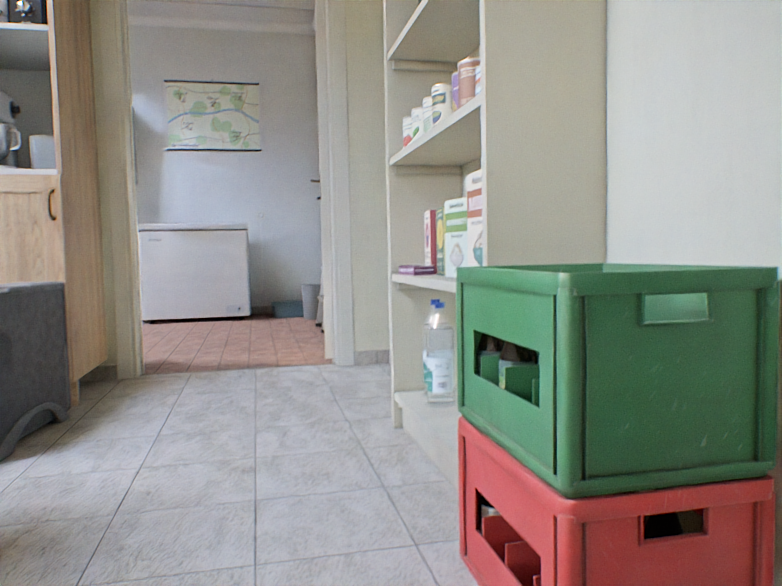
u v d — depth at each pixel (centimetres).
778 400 79.8
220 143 581.3
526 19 111.3
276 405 231.4
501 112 111.4
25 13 231.5
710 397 76.0
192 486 151.7
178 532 126.6
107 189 282.4
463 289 106.5
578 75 114.1
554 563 75.3
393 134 191.1
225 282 530.6
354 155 305.4
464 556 109.3
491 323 94.3
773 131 79.1
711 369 75.8
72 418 218.8
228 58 578.6
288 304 598.7
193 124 575.1
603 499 73.0
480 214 139.6
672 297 95.7
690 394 75.4
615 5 112.1
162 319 559.4
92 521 132.7
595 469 73.3
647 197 104.9
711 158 90.0
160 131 569.9
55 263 226.6
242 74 582.1
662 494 74.6
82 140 256.1
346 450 176.9
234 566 112.2
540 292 76.2
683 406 75.3
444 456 153.1
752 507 78.4
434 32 165.5
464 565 110.9
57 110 225.5
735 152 85.5
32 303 198.7
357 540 121.4
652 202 103.6
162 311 521.2
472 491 105.5
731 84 85.7
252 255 594.2
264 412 221.5
